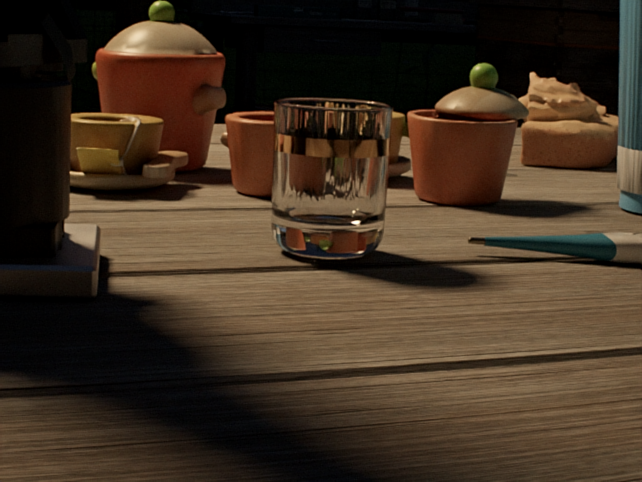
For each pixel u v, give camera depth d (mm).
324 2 6072
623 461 301
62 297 433
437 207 673
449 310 448
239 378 360
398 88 12910
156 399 335
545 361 394
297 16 5532
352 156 510
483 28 4266
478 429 322
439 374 369
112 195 663
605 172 857
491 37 4220
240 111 5444
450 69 17102
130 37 738
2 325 399
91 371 356
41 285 431
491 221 637
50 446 295
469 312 446
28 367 357
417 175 689
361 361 380
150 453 295
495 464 297
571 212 677
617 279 512
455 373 371
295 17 5529
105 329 402
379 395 347
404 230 600
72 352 374
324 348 392
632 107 669
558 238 545
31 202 443
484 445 310
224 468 288
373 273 504
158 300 443
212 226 588
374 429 319
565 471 294
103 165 662
